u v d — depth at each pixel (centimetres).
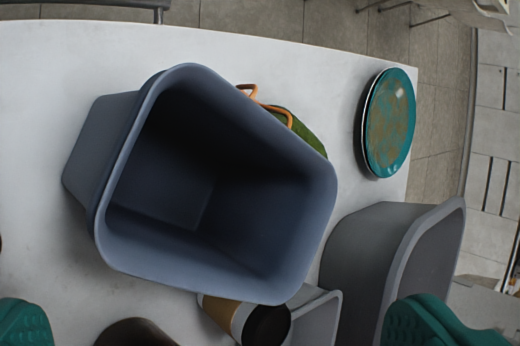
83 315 36.1
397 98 67.7
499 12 214.8
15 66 27.4
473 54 366.0
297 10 175.4
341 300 54.4
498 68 343.5
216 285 28.5
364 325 56.1
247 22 157.1
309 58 51.1
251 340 38.1
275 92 48.0
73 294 35.0
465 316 92.2
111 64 33.3
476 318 90.5
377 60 63.0
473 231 390.6
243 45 43.1
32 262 31.6
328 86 55.0
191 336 46.9
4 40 26.1
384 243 54.6
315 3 182.8
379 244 55.1
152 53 35.8
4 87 27.1
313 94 53.1
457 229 69.8
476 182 382.7
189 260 28.2
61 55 29.9
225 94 25.5
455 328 7.2
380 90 62.3
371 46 224.2
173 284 25.3
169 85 23.3
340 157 60.7
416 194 316.1
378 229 57.6
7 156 28.5
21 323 7.5
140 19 125.4
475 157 380.2
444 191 370.5
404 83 66.6
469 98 379.3
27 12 98.5
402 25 247.5
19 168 29.5
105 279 37.2
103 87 33.3
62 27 29.3
